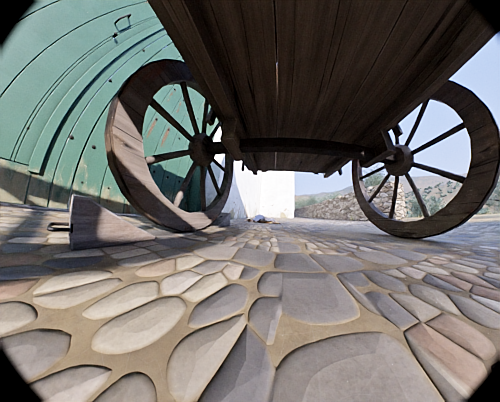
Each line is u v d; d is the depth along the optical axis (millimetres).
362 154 366
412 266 96
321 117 396
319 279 144
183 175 982
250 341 51
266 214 4648
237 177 1749
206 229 558
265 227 891
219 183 1160
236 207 1771
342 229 788
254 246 342
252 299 106
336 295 98
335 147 391
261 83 287
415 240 218
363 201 616
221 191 783
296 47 157
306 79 248
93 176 273
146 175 236
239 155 524
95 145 257
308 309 85
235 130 402
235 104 385
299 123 462
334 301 89
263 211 4689
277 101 365
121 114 134
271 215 4606
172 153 331
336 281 130
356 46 103
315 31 106
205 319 68
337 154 415
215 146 485
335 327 54
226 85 285
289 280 150
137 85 140
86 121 183
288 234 596
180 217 378
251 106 395
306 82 258
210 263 191
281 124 487
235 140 413
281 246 354
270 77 262
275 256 260
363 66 143
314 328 59
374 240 339
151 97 190
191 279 128
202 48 140
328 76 216
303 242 409
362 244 310
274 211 4614
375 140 336
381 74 136
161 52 374
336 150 390
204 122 491
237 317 76
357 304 73
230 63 217
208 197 1136
